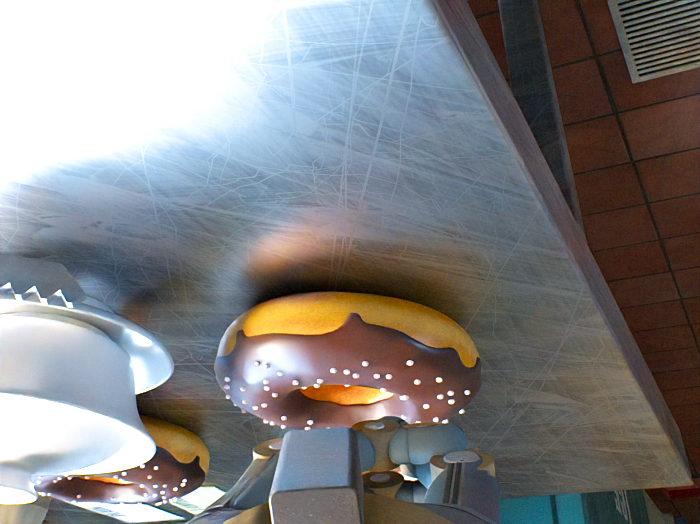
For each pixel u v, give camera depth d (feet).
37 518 1.620
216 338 1.125
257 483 0.626
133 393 0.986
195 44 0.641
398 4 0.598
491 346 1.111
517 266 0.921
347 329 0.900
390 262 0.925
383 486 0.739
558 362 1.148
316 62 0.653
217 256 0.929
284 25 0.620
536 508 3.865
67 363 0.903
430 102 0.689
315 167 0.775
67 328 0.942
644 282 6.102
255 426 1.446
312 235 0.881
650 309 6.478
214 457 1.623
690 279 6.036
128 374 0.985
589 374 1.181
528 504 3.894
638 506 5.349
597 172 4.956
